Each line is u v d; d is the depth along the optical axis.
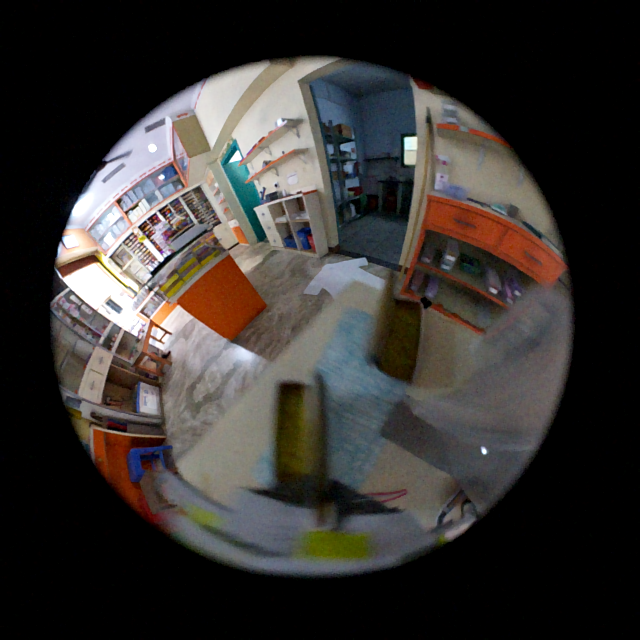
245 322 1.323
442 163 0.320
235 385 0.978
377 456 0.107
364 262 1.512
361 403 0.153
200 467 0.117
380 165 2.092
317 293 1.377
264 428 0.157
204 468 0.117
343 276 1.428
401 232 1.868
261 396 0.189
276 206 1.633
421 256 0.663
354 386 0.168
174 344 1.568
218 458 0.130
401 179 2.082
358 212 2.606
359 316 0.232
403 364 0.162
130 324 3.904
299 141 0.725
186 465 0.116
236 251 3.281
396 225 2.084
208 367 1.151
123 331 0.941
